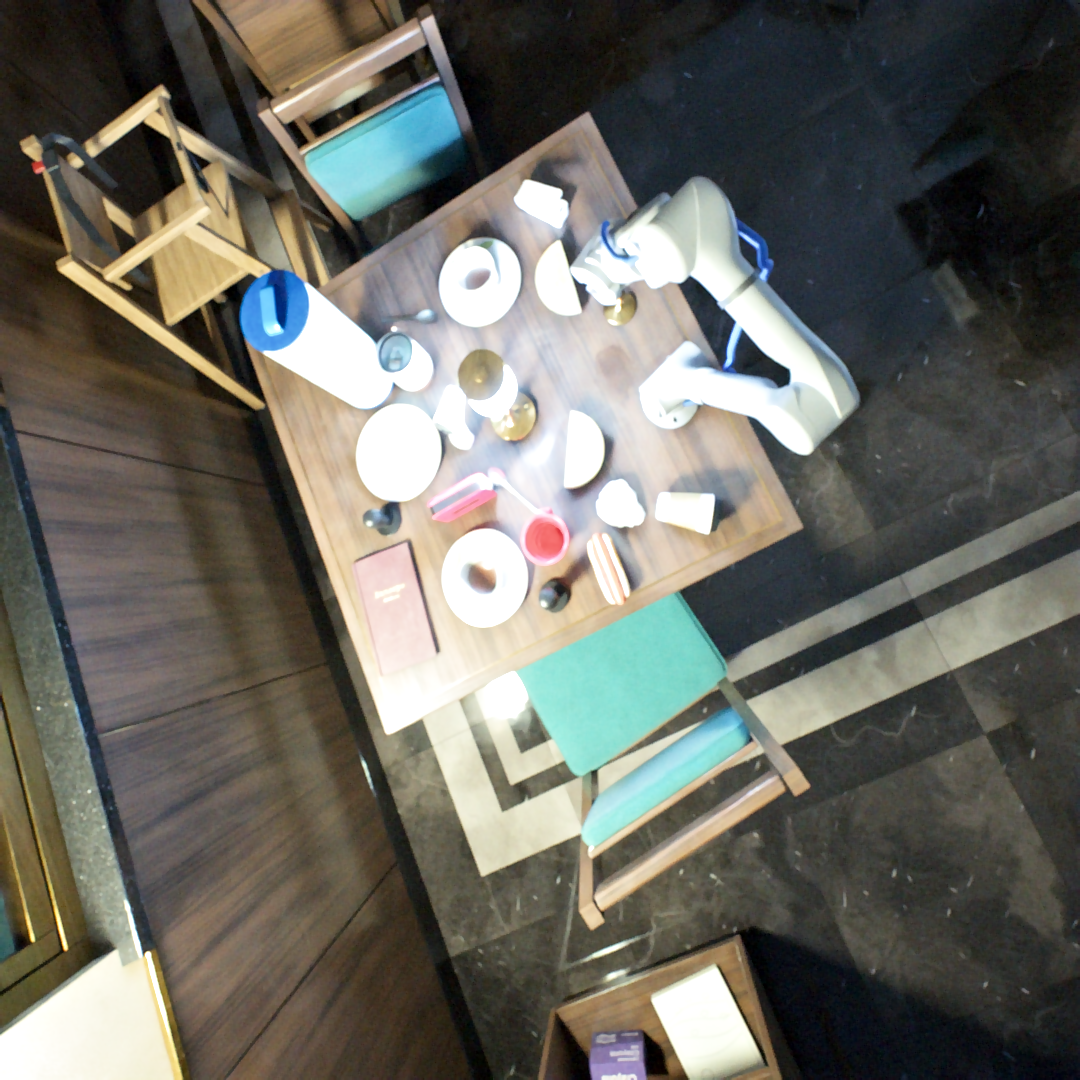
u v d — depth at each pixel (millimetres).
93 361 1416
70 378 1324
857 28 1724
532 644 1025
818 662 1596
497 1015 1702
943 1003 1465
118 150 1954
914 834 1511
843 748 1564
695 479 988
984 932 1459
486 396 830
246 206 2157
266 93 2182
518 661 1028
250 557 1670
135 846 1008
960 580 1539
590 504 1024
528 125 1932
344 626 1919
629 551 1002
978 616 1522
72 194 1376
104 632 1129
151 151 2165
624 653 1249
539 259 1086
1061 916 1427
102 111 1961
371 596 1088
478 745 1785
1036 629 1491
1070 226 1555
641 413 1018
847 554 1604
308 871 1360
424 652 1055
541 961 1688
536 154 1106
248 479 1834
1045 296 1553
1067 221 1557
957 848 1487
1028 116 1601
